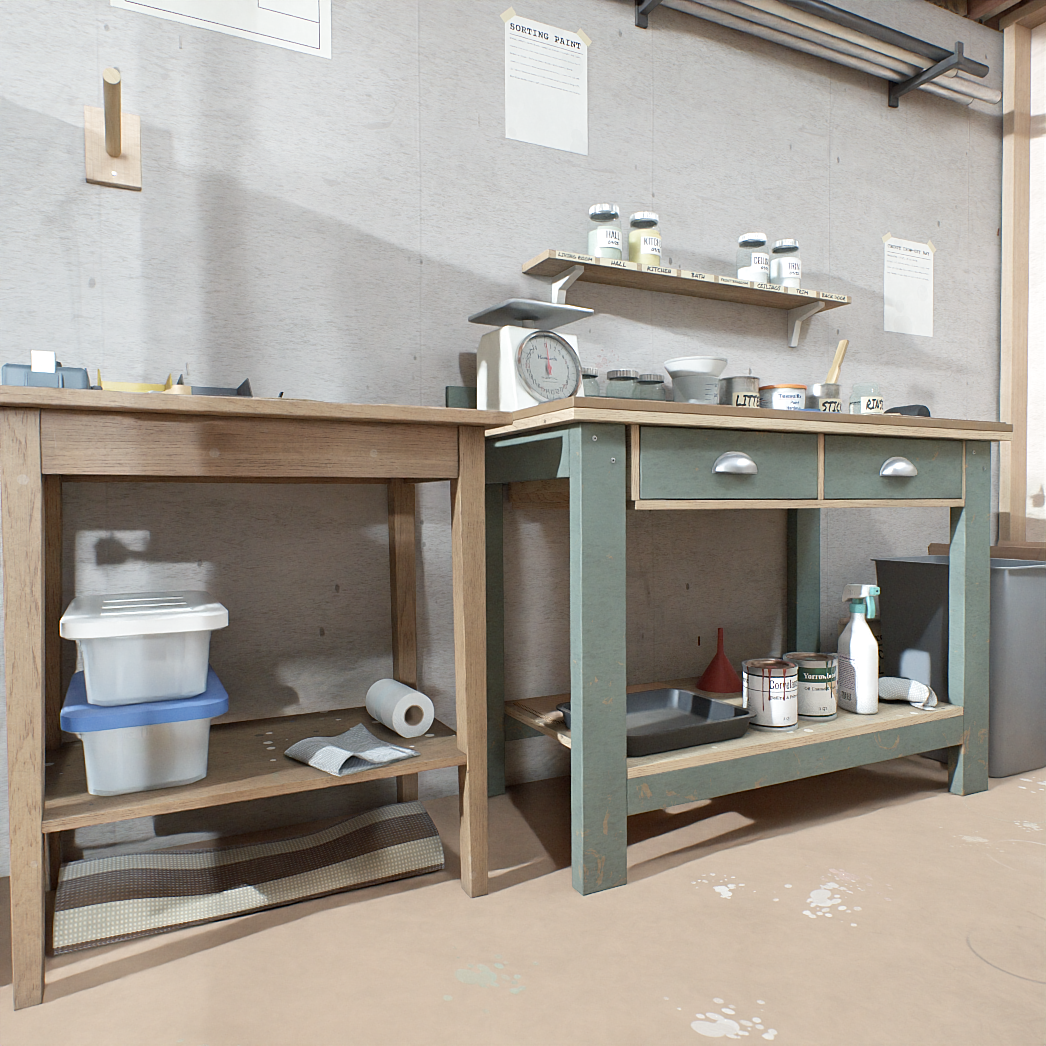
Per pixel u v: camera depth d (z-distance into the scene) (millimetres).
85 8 1439
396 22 1696
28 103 1403
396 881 1385
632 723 1627
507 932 1217
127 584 1490
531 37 1838
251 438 1155
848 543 2336
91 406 1029
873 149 2347
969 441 1747
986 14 2567
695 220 2061
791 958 1142
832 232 2280
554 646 1902
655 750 1434
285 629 1620
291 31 1598
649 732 1418
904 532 2443
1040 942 1179
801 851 1493
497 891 1346
